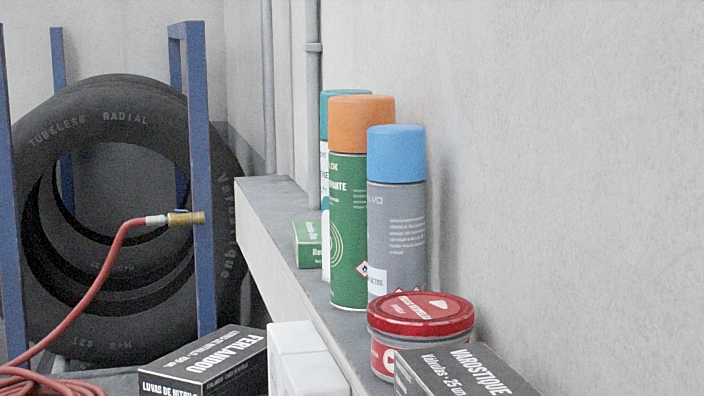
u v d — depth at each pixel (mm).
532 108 580
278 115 1709
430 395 529
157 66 2743
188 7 2732
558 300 557
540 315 584
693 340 418
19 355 1587
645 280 457
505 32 617
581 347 530
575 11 515
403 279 742
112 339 1913
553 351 568
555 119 548
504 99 624
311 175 1289
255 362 1421
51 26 2655
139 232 2821
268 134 1535
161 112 1852
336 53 1163
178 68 2695
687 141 415
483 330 689
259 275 1288
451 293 759
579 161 520
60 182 2741
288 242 1103
